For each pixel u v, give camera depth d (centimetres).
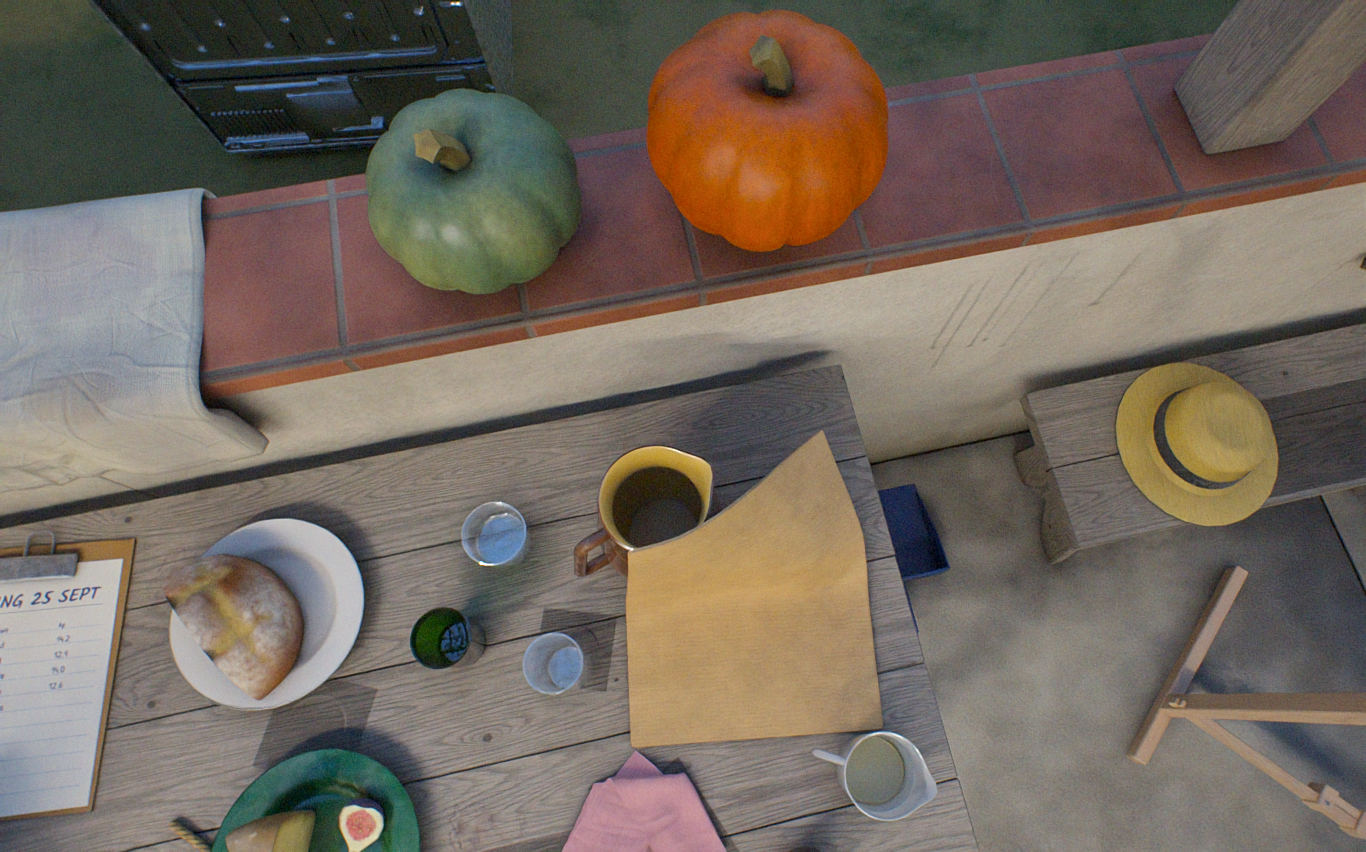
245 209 92.3
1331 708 124.5
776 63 75.5
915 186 95.8
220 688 97.9
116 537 105.3
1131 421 145.5
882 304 107.3
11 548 104.2
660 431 111.8
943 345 126.8
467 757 98.2
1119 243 105.5
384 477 108.7
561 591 104.7
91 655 100.3
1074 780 169.5
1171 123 99.7
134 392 84.1
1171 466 140.9
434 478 108.9
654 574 87.7
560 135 83.5
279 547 103.7
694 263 91.7
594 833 94.7
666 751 99.1
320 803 95.6
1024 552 184.3
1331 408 148.6
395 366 93.6
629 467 90.0
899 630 104.4
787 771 98.7
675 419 112.4
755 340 109.2
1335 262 130.6
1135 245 107.2
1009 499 188.1
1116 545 185.4
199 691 97.6
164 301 88.0
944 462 190.5
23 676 99.4
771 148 75.4
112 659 100.3
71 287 88.2
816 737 100.0
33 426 83.4
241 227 91.6
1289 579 184.1
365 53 182.9
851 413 113.4
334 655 99.4
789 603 104.4
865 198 86.1
